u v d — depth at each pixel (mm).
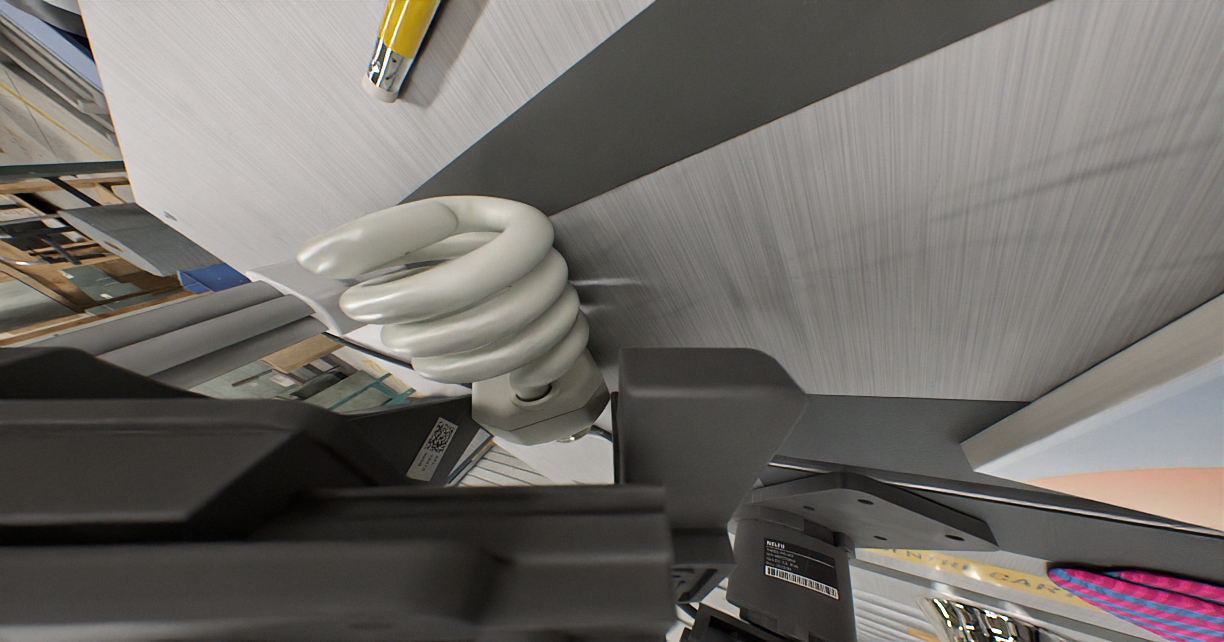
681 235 84
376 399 4201
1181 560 108
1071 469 82
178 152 145
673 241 86
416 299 60
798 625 140
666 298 103
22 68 1203
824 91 53
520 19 61
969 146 52
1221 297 54
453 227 74
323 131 102
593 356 148
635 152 72
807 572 157
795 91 55
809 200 67
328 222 144
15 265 1829
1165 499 77
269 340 111
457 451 116
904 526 142
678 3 52
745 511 193
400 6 61
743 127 61
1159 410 62
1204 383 56
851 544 173
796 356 102
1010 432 87
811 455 144
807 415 122
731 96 58
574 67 64
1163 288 57
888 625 380
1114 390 66
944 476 120
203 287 1549
